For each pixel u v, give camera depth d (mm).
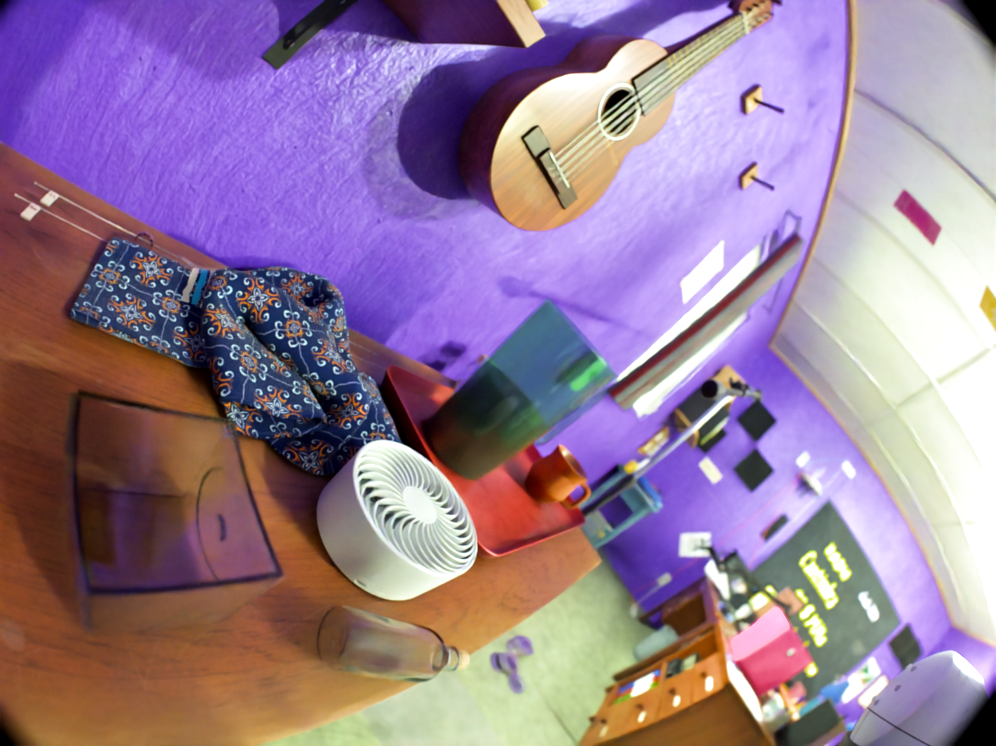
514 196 382
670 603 2402
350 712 133
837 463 2265
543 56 353
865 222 1030
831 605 1809
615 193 597
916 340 1039
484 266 586
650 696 1048
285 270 376
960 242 496
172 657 88
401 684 172
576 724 1108
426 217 469
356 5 227
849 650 1471
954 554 875
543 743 919
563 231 611
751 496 2650
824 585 1934
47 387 106
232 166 292
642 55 304
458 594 286
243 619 136
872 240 1050
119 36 113
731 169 698
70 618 57
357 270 476
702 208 760
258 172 314
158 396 184
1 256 86
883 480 1904
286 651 140
